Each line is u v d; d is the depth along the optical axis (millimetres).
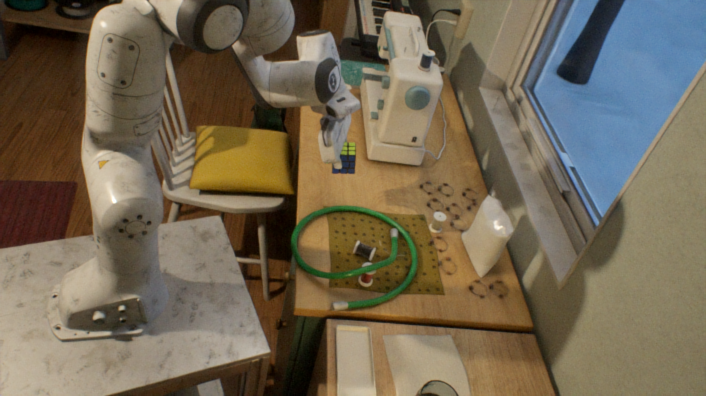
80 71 3042
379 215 1487
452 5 2288
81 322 1111
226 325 1197
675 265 935
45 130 2640
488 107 1799
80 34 3316
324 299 1264
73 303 1089
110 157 942
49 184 2384
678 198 945
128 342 1127
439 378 1180
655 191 1000
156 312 1174
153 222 925
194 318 1195
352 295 1287
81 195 2382
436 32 2472
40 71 2973
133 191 900
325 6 3623
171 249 1321
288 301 1599
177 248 1327
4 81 2853
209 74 3263
